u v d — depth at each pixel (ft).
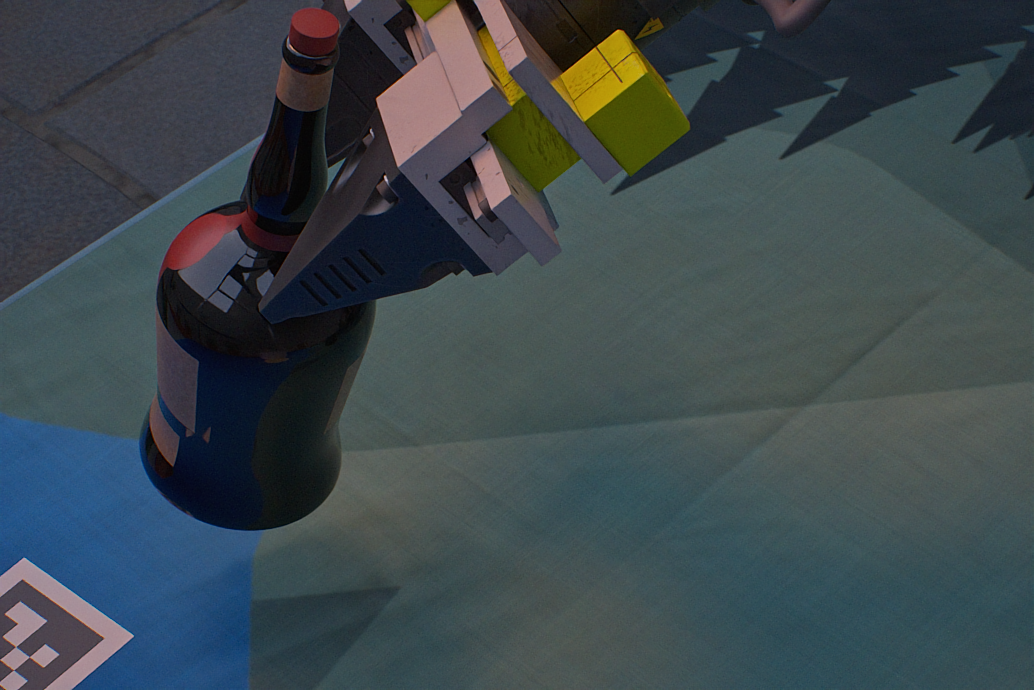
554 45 1.939
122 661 2.293
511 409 2.526
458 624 2.301
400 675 2.257
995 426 2.453
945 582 2.295
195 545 2.406
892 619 2.265
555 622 2.294
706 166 2.819
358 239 1.882
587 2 1.925
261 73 8.274
